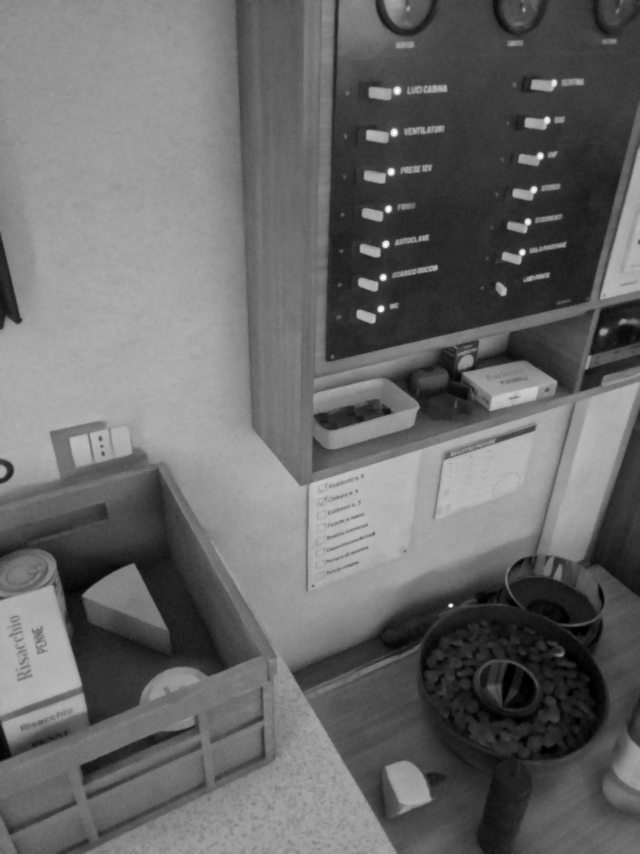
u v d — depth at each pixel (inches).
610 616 55.10
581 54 27.96
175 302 31.41
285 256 27.94
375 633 52.78
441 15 24.28
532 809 41.97
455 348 39.24
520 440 49.15
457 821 41.28
